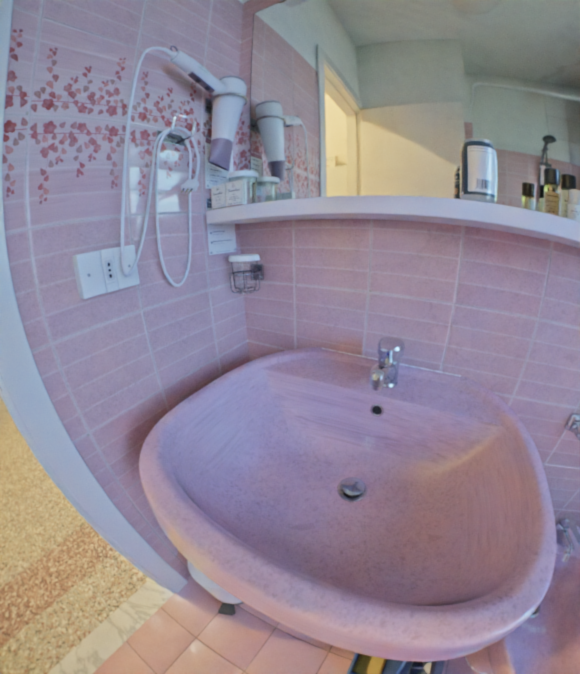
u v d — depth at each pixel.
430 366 0.582
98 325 0.408
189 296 0.601
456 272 0.486
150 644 0.390
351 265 0.596
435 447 0.465
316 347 0.716
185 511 0.261
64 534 0.685
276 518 0.407
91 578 0.550
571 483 0.439
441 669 0.240
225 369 0.768
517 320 0.446
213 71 0.449
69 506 0.835
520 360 0.465
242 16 0.419
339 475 0.506
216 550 0.217
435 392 0.515
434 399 0.492
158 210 0.470
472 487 0.370
